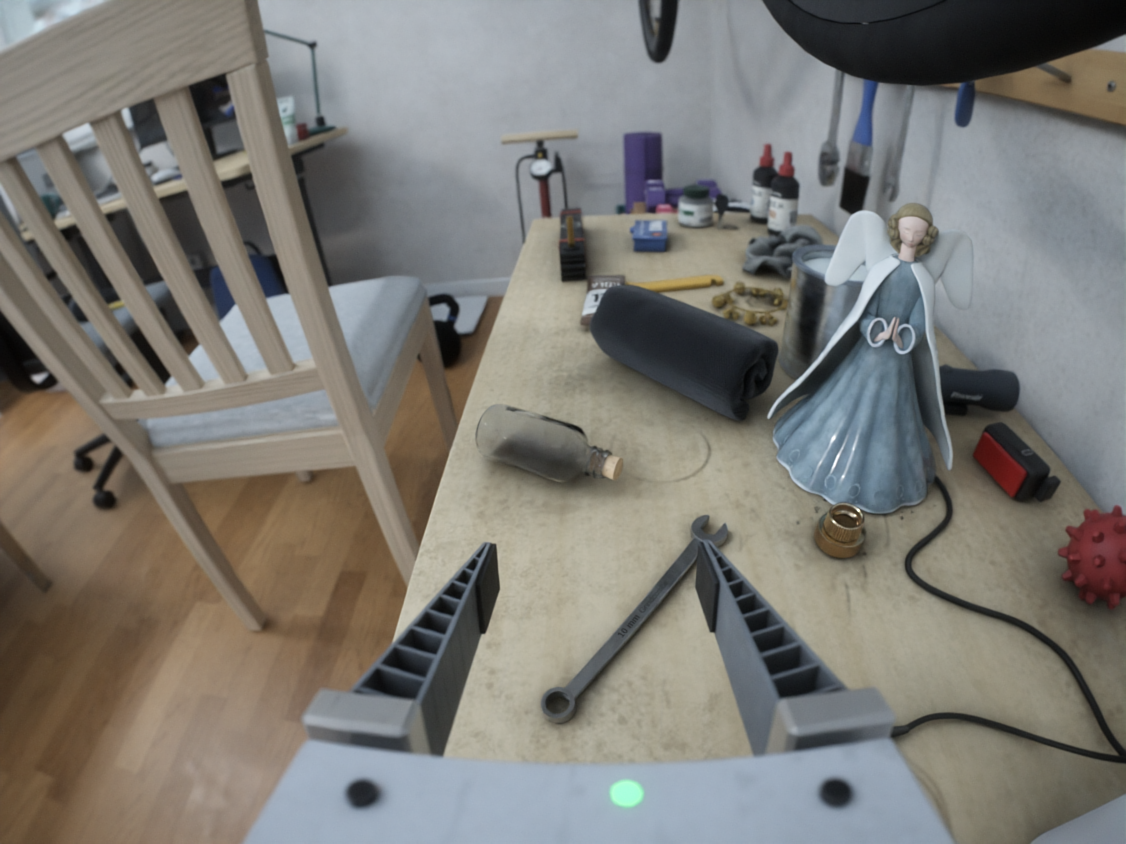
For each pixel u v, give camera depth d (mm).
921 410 344
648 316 413
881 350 295
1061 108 287
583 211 1860
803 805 76
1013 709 198
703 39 1482
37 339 476
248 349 735
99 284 1592
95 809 575
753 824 74
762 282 609
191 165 387
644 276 636
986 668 218
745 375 372
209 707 757
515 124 1674
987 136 402
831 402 327
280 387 588
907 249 264
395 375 814
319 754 88
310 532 1106
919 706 210
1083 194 300
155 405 573
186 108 352
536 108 1640
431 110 1640
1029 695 201
